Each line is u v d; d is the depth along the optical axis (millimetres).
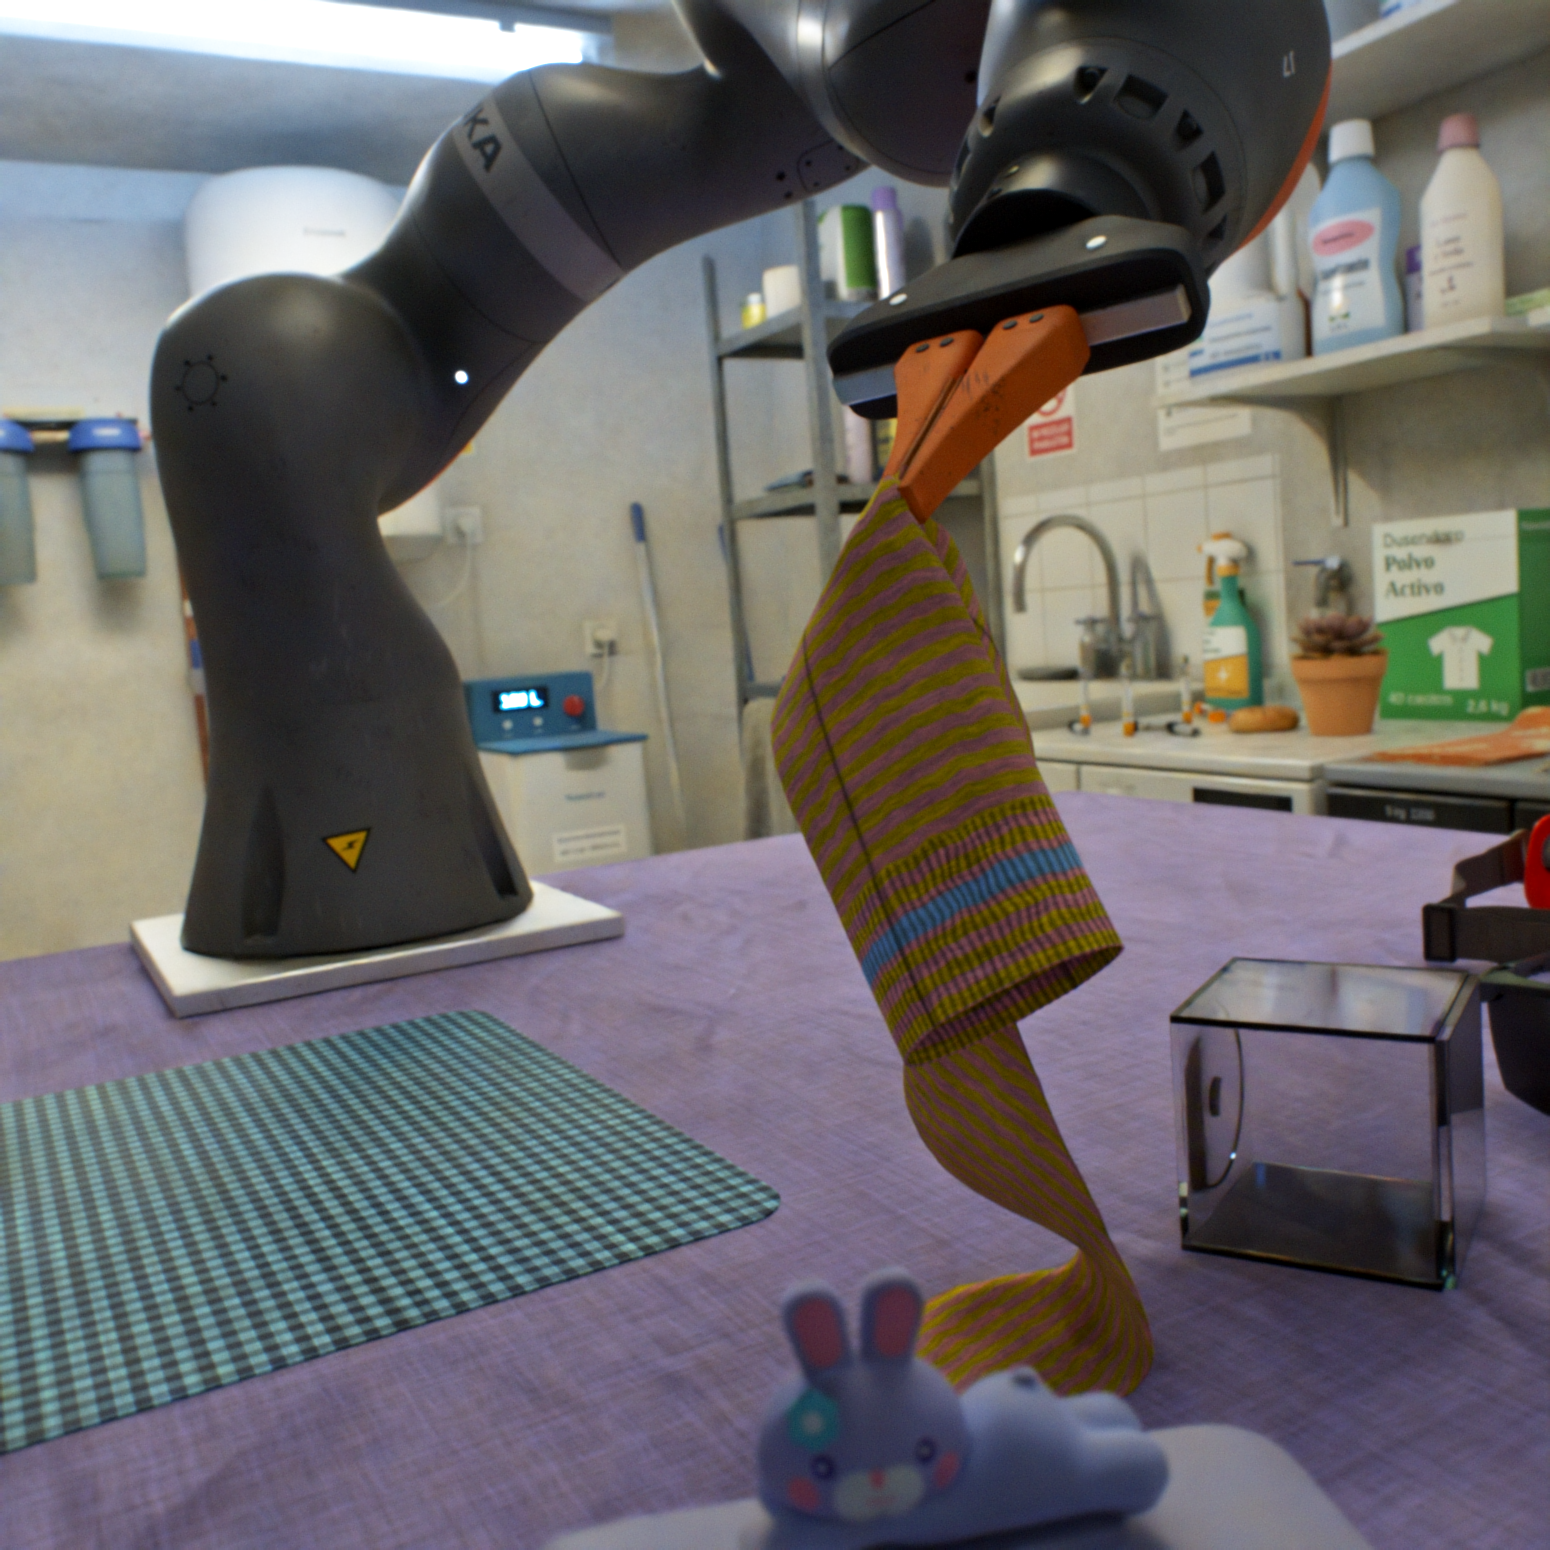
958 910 364
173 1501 372
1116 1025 710
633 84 903
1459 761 1435
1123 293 431
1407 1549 317
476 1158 595
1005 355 425
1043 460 2831
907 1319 200
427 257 943
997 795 370
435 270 943
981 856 366
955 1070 410
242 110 2751
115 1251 530
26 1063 797
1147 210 483
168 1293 491
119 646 3071
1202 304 427
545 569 3493
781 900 1081
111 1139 655
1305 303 2168
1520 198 1920
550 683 3297
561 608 3517
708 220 930
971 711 377
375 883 948
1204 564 2490
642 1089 669
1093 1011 736
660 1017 788
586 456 3524
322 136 2925
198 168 3059
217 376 904
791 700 411
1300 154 558
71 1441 405
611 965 917
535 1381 417
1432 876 988
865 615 391
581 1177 565
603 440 3542
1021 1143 396
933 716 378
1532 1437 354
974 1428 204
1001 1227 494
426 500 2958
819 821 399
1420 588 1839
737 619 3169
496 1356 433
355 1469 380
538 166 882
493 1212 538
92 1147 646
